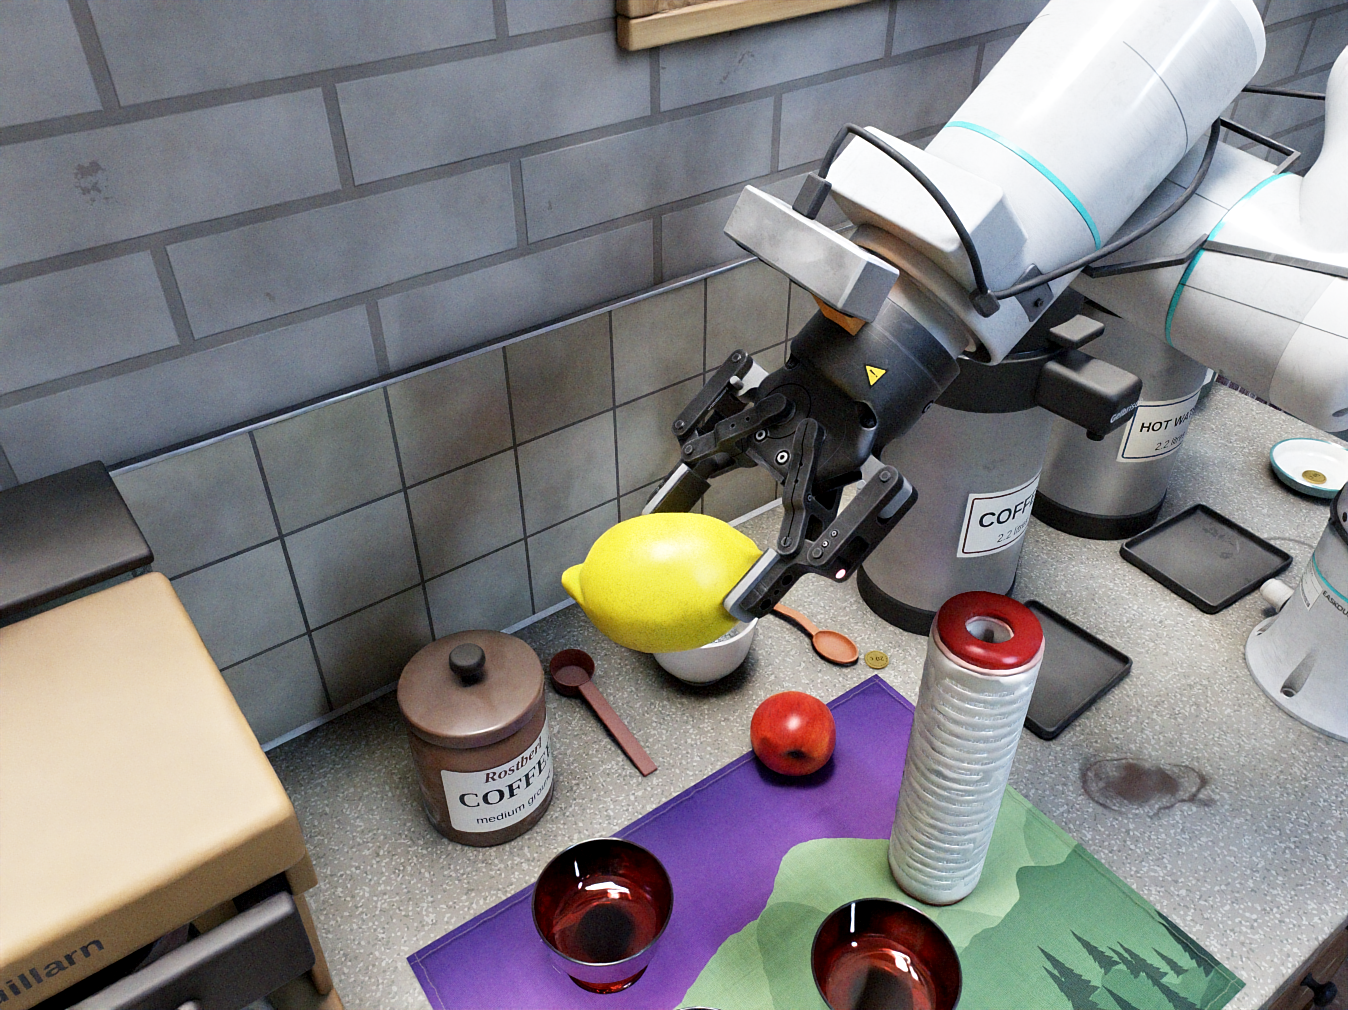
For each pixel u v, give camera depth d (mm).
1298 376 517
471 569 954
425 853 834
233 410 755
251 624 843
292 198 707
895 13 940
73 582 542
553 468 952
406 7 690
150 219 662
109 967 521
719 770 894
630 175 857
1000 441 881
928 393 531
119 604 542
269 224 706
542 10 745
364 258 757
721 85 867
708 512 1114
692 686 969
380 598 908
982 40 1023
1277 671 956
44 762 465
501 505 937
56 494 595
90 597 546
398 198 750
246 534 800
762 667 987
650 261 913
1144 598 1060
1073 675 974
